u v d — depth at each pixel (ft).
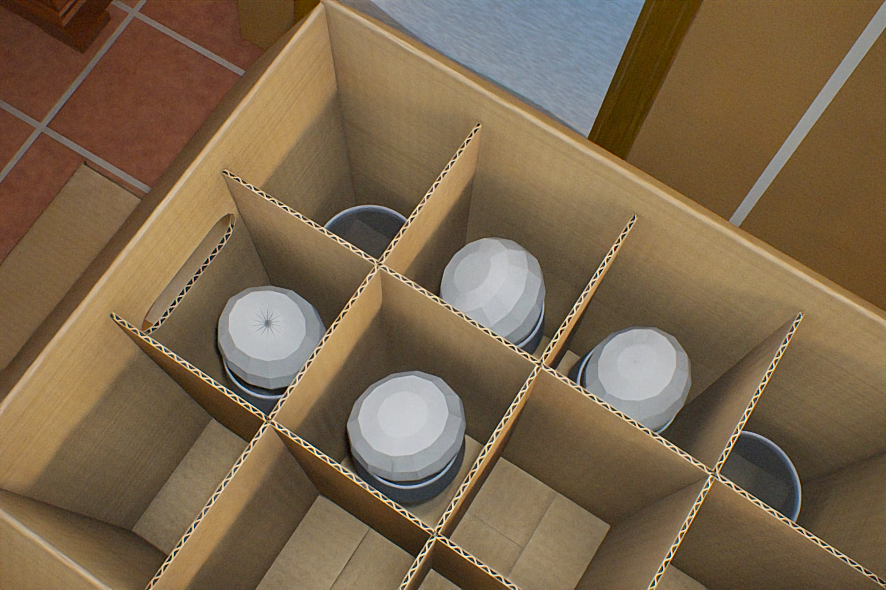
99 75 4.239
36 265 3.345
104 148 4.133
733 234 1.578
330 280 1.905
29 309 3.297
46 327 1.761
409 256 1.811
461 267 1.919
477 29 3.265
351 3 3.482
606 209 1.747
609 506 2.191
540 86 3.309
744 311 1.768
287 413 1.632
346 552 2.345
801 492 2.304
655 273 1.851
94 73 4.241
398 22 3.431
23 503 1.620
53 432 1.683
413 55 1.681
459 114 1.765
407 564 2.354
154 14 4.336
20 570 1.500
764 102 2.980
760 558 1.809
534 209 1.926
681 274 1.790
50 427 1.662
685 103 3.159
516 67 3.301
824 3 2.602
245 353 1.836
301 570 2.331
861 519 1.832
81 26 4.045
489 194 1.990
